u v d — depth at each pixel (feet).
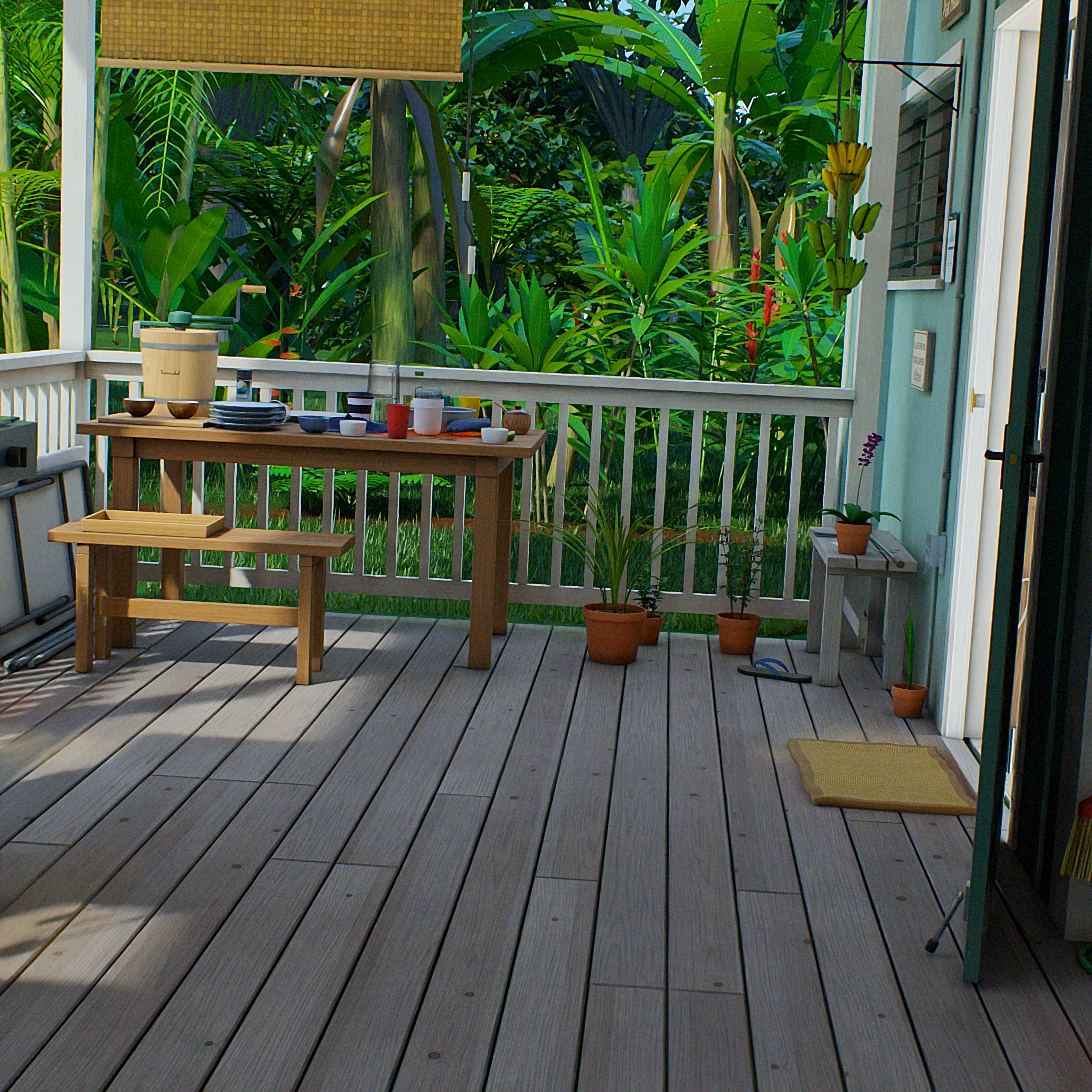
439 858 13.651
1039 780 13.835
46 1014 10.485
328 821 14.444
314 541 19.207
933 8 22.204
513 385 22.638
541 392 22.627
